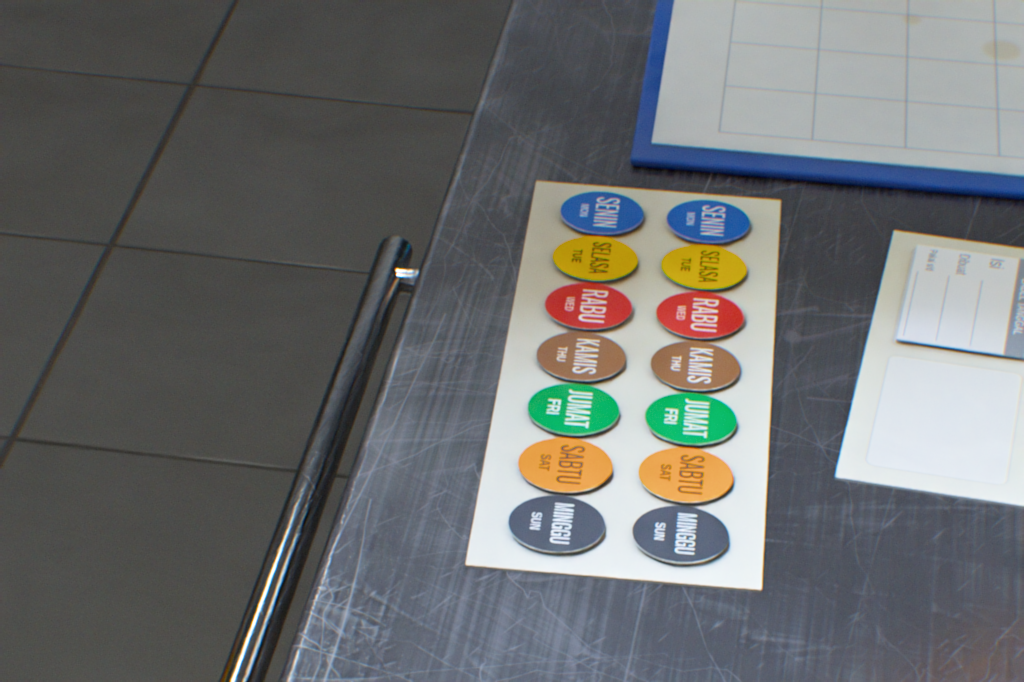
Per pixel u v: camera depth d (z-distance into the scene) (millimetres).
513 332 863
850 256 908
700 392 842
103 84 2832
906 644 755
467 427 825
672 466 809
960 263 902
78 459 2335
